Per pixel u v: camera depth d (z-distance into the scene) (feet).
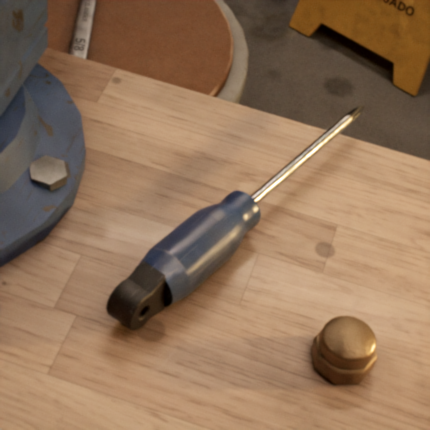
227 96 3.676
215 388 1.734
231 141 2.113
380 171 2.105
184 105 2.166
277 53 6.928
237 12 7.161
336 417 1.724
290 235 1.969
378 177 2.094
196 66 3.701
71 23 3.776
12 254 1.848
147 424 1.676
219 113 2.162
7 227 1.835
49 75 2.107
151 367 1.746
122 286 1.741
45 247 1.885
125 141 2.080
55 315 1.792
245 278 1.890
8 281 1.827
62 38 3.717
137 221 1.949
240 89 3.715
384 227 2.008
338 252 1.955
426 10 6.527
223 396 1.725
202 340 1.793
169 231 1.942
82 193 1.978
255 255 1.928
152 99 2.167
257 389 1.741
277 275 1.903
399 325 1.860
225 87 3.705
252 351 1.789
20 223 1.846
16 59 1.872
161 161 2.055
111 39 3.744
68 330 1.775
